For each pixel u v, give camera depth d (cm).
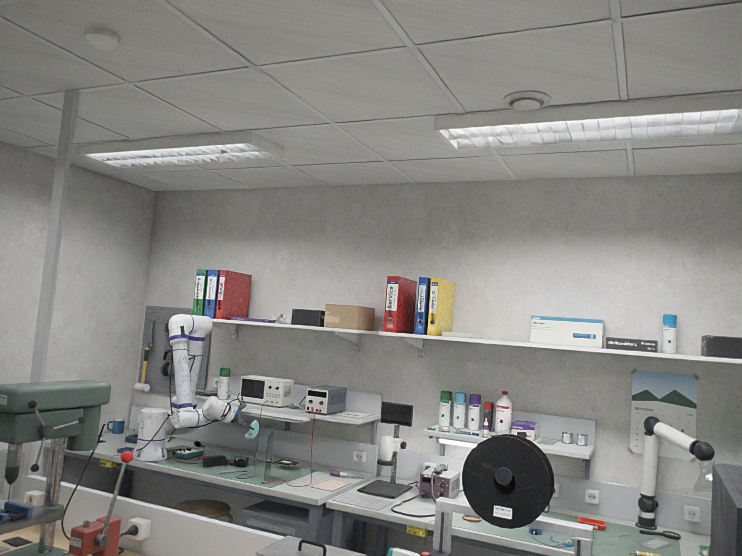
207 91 254.2
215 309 399.0
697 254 314.3
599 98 230.8
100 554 181.9
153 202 469.9
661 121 238.7
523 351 344.8
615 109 233.2
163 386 444.6
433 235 374.5
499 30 185.6
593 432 322.2
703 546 269.1
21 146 367.0
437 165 339.4
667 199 322.9
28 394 194.9
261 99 258.6
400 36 193.7
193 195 455.9
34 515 200.3
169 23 197.2
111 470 441.7
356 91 242.0
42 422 198.3
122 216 442.9
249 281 420.7
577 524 139.7
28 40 218.0
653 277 321.5
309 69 224.5
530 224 351.0
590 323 318.5
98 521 183.7
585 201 339.9
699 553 267.6
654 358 317.2
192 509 363.9
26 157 373.9
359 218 396.7
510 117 249.7
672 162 302.0
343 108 261.9
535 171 336.4
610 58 198.1
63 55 228.8
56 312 396.4
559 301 339.8
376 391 378.7
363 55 209.1
